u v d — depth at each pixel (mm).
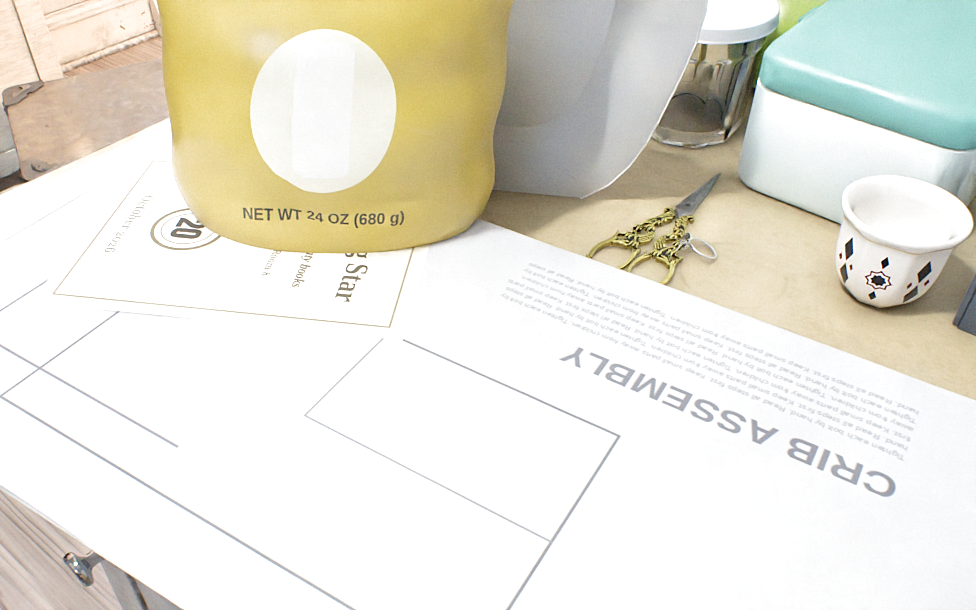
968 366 466
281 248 504
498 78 470
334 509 375
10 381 428
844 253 488
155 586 348
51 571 1404
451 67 445
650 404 423
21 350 444
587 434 408
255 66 433
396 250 509
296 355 444
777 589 350
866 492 386
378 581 350
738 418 417
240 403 420
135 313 466
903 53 532
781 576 355
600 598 346
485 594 346
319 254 505
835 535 369
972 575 356
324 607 342
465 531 368
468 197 503
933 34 553
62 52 2673
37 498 378
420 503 378
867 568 358
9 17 1928
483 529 369
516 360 444
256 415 414
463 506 377
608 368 440
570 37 511
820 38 547
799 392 430
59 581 1391
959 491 388
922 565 359
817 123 532
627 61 507
